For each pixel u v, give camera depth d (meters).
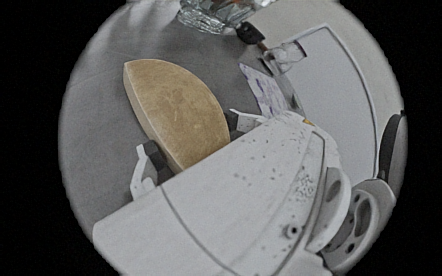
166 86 0.070
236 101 0.173
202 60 0.145
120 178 0.053
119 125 0.060
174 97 0.074
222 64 0.177
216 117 0.101
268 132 0.072
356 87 0.383
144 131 0.077
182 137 0.073
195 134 0.081
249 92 0.210
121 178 0.053
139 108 0.057
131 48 0.063
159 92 0.065
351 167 0.555
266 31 0.730
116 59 0.050
